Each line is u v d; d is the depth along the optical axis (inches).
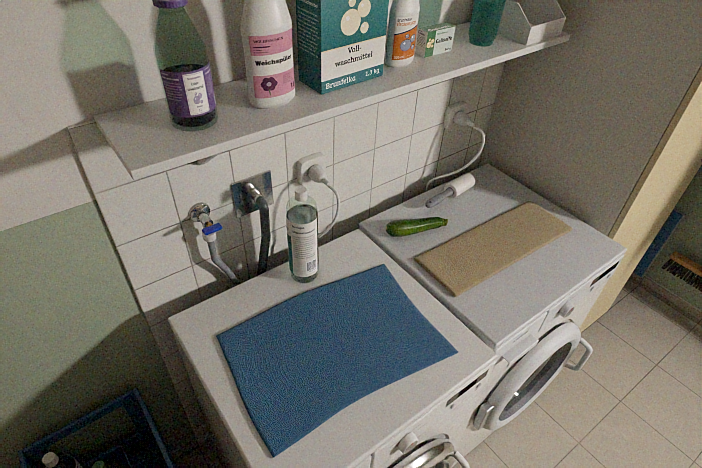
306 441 37.23
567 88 55.35
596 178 56.69
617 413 75.43
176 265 47.00
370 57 39.30
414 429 40.52
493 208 60.11
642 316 90.41
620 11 47.66
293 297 47.88
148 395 56.16
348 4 35.03
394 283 49.73
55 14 29.84
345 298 48.06
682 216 82.30
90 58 32.42
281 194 50.20
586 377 80.13
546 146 60.64
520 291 49.72
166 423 61.51
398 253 53.42
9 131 31.96
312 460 36.16
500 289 49.85
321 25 34.56
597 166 56.00
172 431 63.35
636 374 80.87
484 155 69.82
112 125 33.58
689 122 49.54
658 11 44.99
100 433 54.84
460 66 43.43
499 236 55.59
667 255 89.40
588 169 57.09
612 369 81.46
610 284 73.39
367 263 52.09
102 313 45.25
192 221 45.11
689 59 44.43
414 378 41.68
